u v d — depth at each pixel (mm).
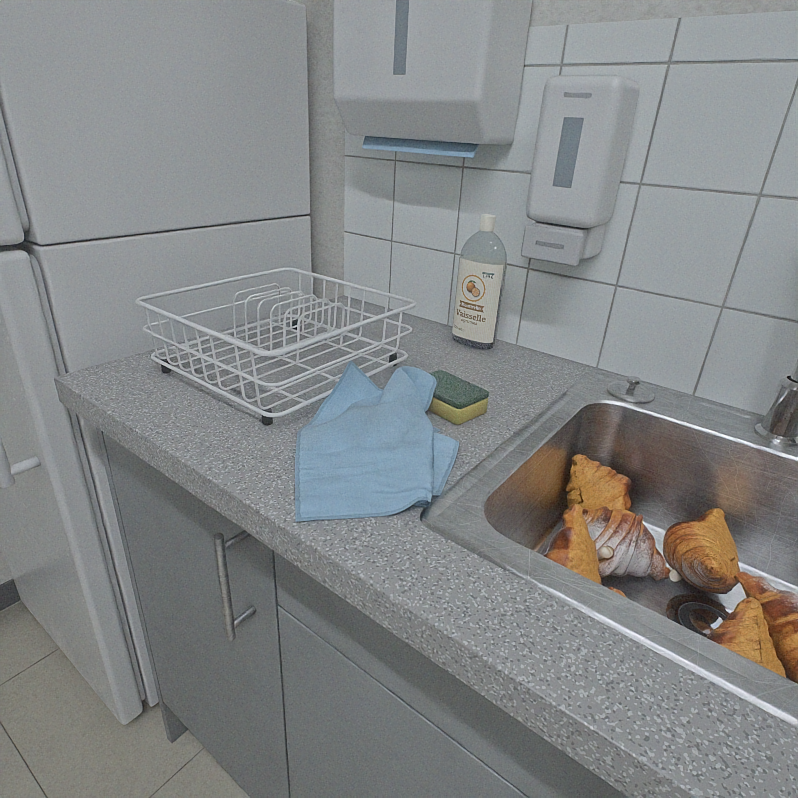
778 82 650
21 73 689
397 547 495
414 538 507
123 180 827
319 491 562
